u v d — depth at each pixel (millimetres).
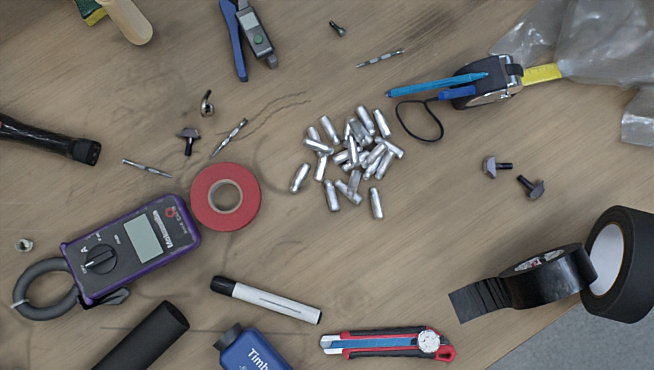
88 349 699
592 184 721
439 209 718
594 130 729
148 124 733
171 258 687
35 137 700
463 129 730
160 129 732
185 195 722
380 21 749
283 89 738
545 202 718
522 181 715
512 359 1567
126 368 657
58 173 726
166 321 662
